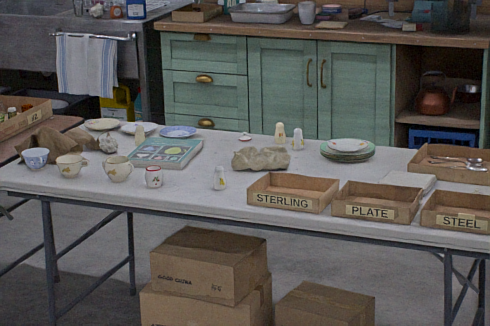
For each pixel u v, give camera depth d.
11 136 3.961
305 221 3.086
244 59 5.187
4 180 3.491
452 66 5.376
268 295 3.897
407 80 5.178
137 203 3.305
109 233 4.938
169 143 3.738
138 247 4.767
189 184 3.392
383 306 4.127
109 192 3.341
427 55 5.410
